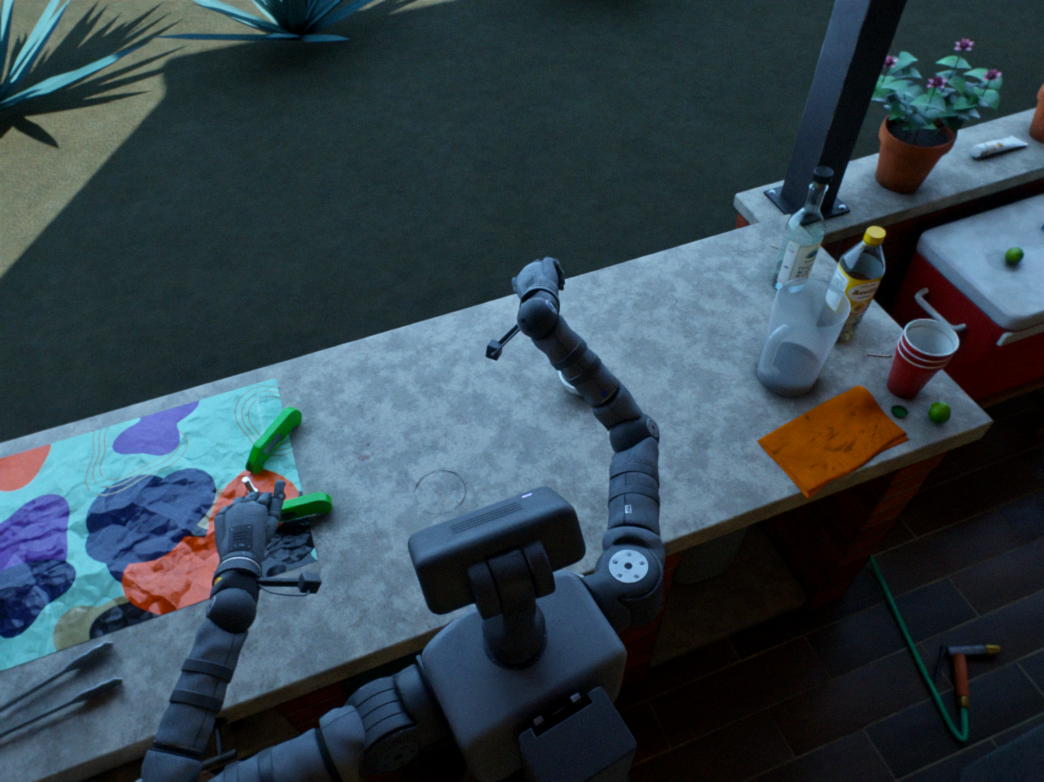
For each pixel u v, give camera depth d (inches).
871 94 68.80
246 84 165.15
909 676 82.02
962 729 77.99
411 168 143.79
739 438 59.30
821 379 62.68
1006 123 86.87
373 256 128.41
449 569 30.14
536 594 31.03
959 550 90.90
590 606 37.87
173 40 178.67
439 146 147.98
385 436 60.70
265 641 50.54
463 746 34.30
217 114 158.01
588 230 130.56
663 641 82.91
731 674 82.78
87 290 125.62
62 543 55.73
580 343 45.96
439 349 66.38
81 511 57.37
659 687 82.19
